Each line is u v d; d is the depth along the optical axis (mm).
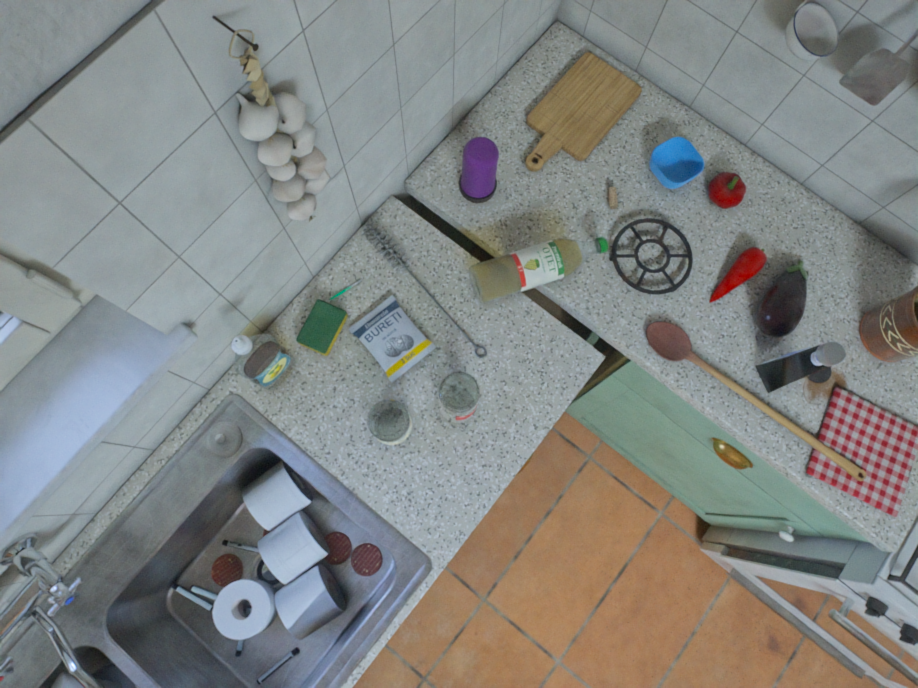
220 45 604
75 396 846
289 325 1139
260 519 1136
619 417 1599
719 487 1507
